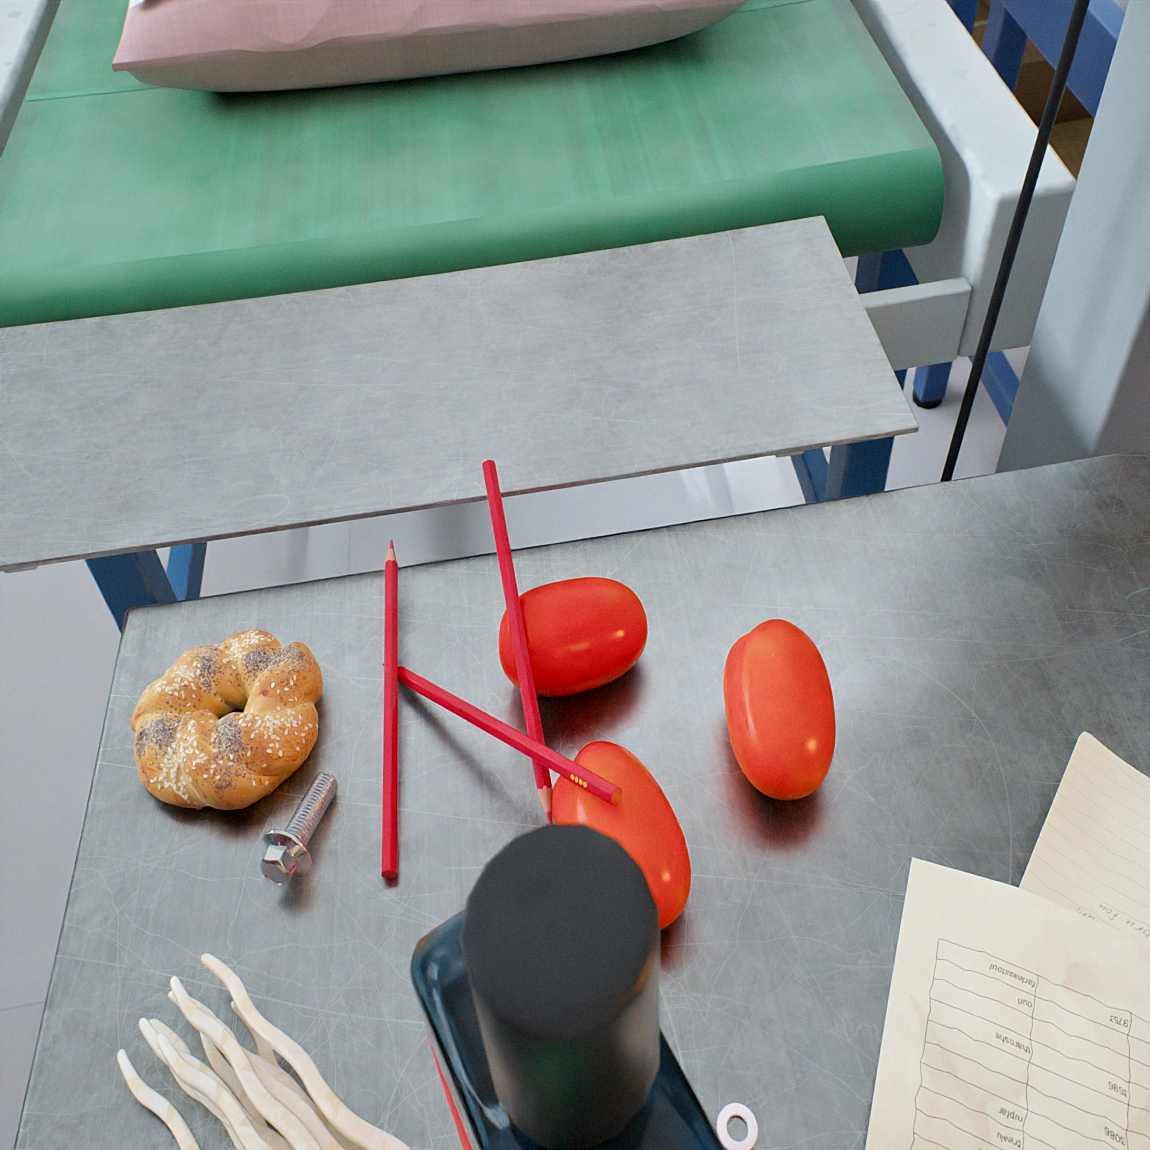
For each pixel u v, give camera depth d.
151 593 1.125
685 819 0.505
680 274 0.729
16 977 1.258
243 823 0.519
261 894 0.496
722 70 0.869
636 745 0.531
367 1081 0.443
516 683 0.534
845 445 1.130
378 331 0.712
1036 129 0.789
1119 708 0.528
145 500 0.626
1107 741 0.518
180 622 0.600
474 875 0.494
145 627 0.599
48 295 0.745
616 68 0.883
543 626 0.526
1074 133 1.850
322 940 0.481
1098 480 0.620
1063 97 1.842
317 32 0.839
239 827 0.518
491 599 0.595
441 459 0.633
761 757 0.485
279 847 0.486
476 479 0.621
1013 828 0.493
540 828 0.239
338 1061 0.448
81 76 0.924
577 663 0.525
